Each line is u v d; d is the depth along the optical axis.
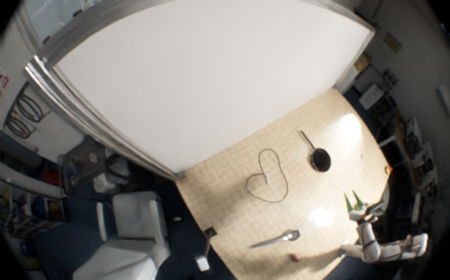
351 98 2.440
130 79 0.224
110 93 0.216
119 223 0.906
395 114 1.555
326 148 0.956
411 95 1.044
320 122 1.062
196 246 1.278
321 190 0.813
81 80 0.151
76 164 0.792
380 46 1.337
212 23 0.218
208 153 0.832
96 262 0.385
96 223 1.215
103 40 0.132
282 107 0.876
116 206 0.970
